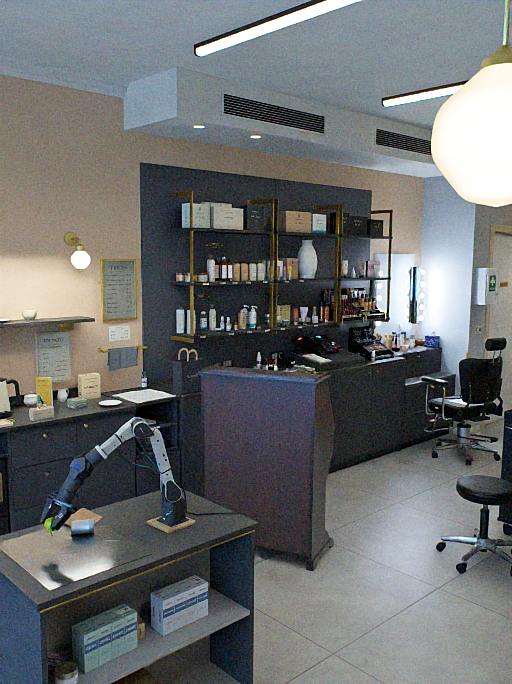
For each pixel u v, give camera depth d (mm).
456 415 5756
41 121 3970
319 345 5649
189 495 2815
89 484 3909
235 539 2603
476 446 5984
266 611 3379
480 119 1102
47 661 1983
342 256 6001
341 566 3878
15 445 3569
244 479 3936
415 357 6490
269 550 4081
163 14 3051
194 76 3982
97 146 4240
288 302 5576
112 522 2524
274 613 3361
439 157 1191
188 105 3973
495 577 3760
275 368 5222
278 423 3798
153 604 2427
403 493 5087
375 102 4747
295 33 3295
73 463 2336
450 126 1145
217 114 4131
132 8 2980
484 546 3933
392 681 2829
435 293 6816
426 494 5069
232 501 3989
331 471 5552
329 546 4081
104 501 3992
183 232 4752
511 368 7471
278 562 3922
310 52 3599
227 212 4776
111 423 3970
